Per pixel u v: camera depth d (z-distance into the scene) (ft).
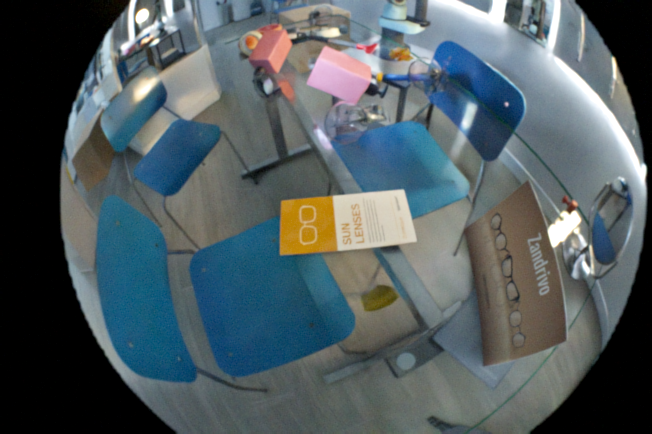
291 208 1.401
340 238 1.302
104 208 1.086
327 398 2.575
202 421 1.941
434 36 5.180
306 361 2.891
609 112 1.833
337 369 2.839
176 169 2.866
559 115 3.179
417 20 2.760
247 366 1.626
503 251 1.034
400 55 2.371
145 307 1.142
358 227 1.338
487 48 4.023
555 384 2.056
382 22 2.877
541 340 0.667
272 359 1.694
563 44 2.160
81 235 2.758
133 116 2.620
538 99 3.496
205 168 4.827
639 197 1.471
